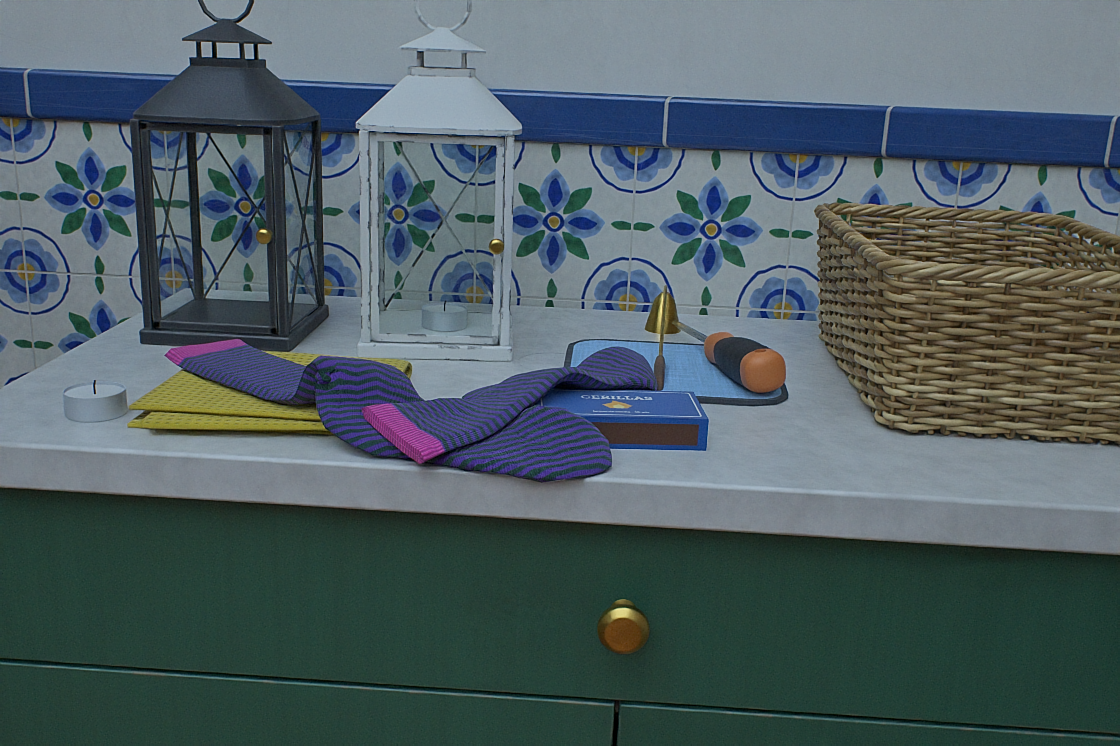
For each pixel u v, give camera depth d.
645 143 1.024
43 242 1.092
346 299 1.064
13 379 1.135
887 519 0.643
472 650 0.706
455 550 0.687
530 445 0.659
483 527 0.682
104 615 0.714
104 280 1.099
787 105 1.007
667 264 1.062
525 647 0.703
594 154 1.037
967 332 0.708
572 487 0.649
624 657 0.701
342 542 0.690
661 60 1.019
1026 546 0.643
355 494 0.658
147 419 0.686
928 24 0.997
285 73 1.042
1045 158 1.007
